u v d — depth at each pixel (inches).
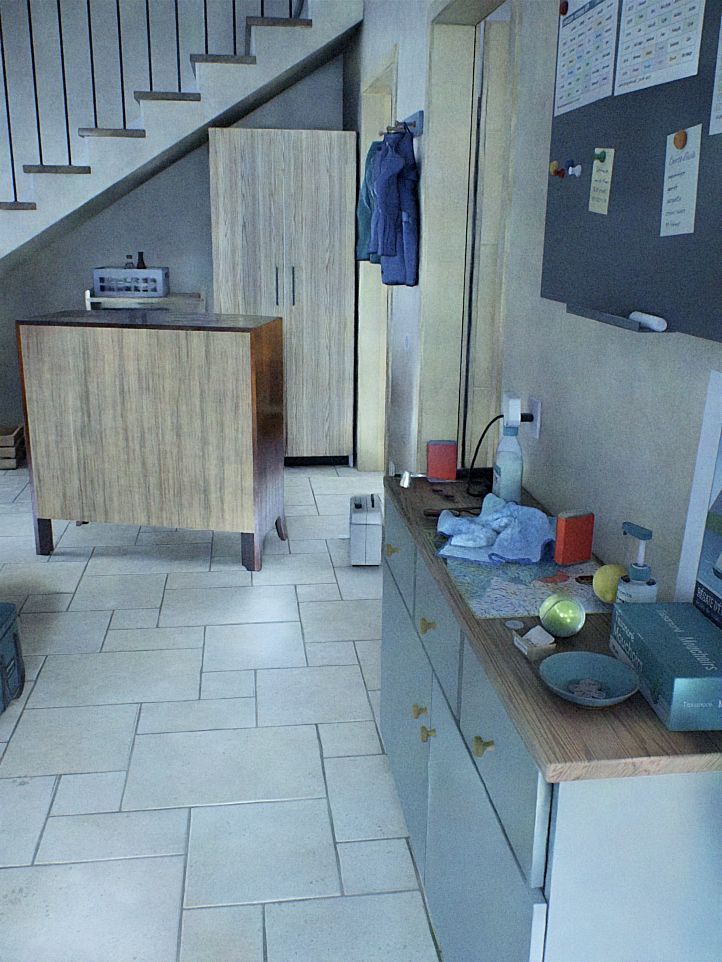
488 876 51.44
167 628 125.79
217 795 89.39
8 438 201.64
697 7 50.12
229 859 80.46
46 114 214.88
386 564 86.31
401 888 77.25
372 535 147.28
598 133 64.32
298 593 138.23
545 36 76.41
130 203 222.80
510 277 87.93
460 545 67.06
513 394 72.71
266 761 95.12
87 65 213.15
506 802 47.57
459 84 121.19
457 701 58.39
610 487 65.06
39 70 212.12
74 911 74.17
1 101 212.87
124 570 146.34
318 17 182.11
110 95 215.56
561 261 72.33
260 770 93.55
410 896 76.35
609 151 62.43
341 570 147.61
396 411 155.22
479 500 79.14
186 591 138.39
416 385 133.92
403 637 77.80
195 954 69.99
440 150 123.22
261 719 103.13
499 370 91.23
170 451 143.22
